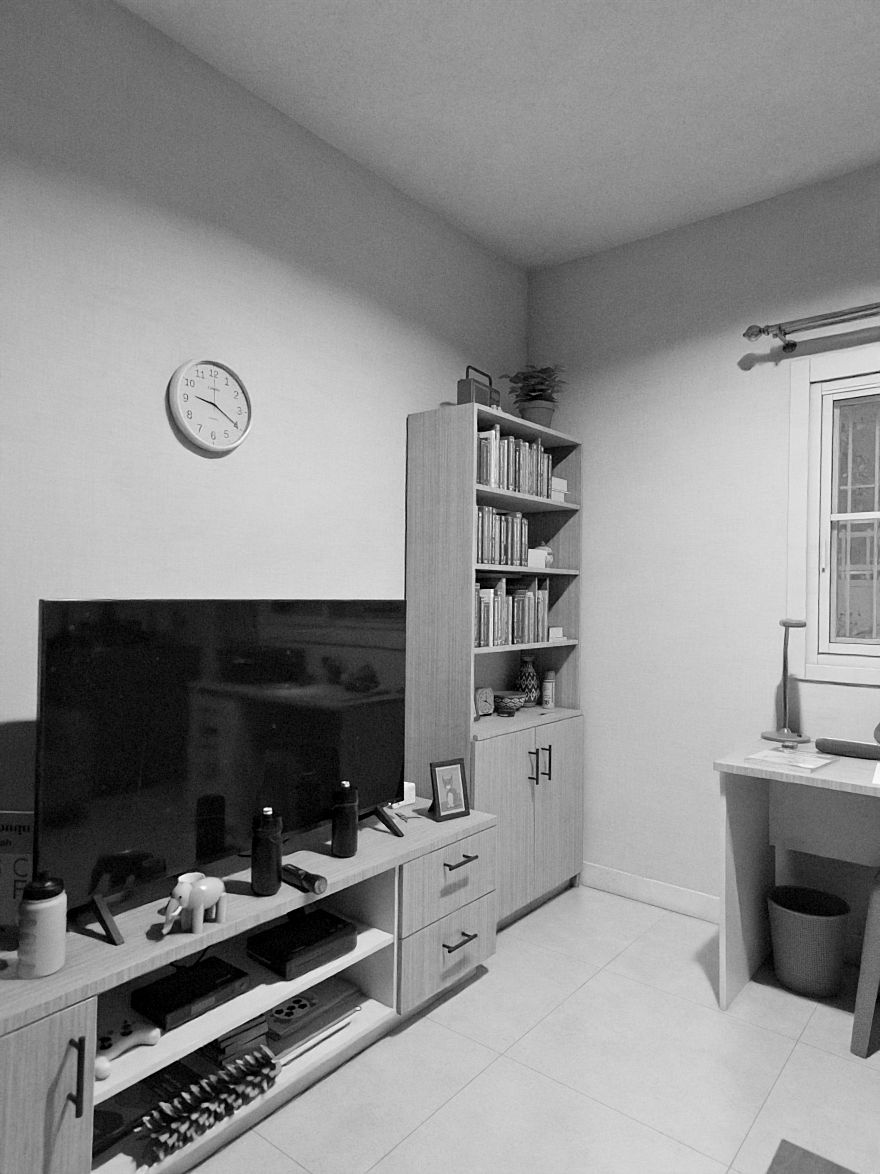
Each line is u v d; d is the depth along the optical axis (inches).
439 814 93.90
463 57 82.04
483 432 107.89
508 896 107.97
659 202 111.07
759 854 100.79
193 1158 65.18
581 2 74.63
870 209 102.00
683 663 116.97
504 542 110.56
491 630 107.39
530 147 97.86
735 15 76.31
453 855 89.58
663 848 118.80
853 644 102.91
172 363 80.19
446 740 104.28
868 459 102.26
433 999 90.59
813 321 100.72
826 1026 87.39
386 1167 65.11
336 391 98.82
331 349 98.08
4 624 67.51
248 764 75.56
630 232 120.07
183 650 69.69
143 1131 62.01
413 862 83.81
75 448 72.26
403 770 94.13
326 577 97.67
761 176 104.42
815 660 105.49
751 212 111.50
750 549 110.88
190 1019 66.61
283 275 91.83
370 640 89.23
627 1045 82.68
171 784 68.90
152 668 67.29
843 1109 73.68
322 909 89.23
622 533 123.53
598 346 126.64
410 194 109.41
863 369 101.71
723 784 90.06
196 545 82.56
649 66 83.26
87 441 73.15
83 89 72.99
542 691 130.16
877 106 90.17
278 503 91.40
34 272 69.40
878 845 96.27
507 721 113.25
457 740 103.07
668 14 76.12
